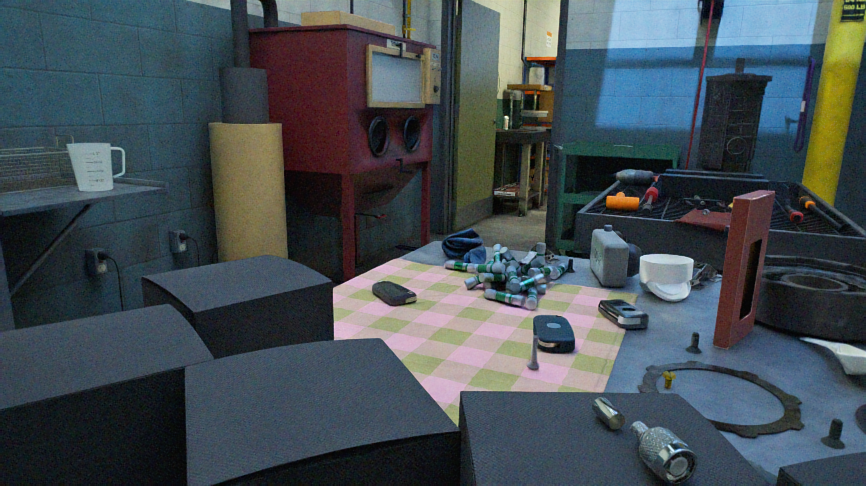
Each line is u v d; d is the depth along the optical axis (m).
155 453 0.276
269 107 3.015
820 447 0.430
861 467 0.205
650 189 2.279
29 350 0.282
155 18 2.499
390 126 3.222
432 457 0.223
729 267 0.588
